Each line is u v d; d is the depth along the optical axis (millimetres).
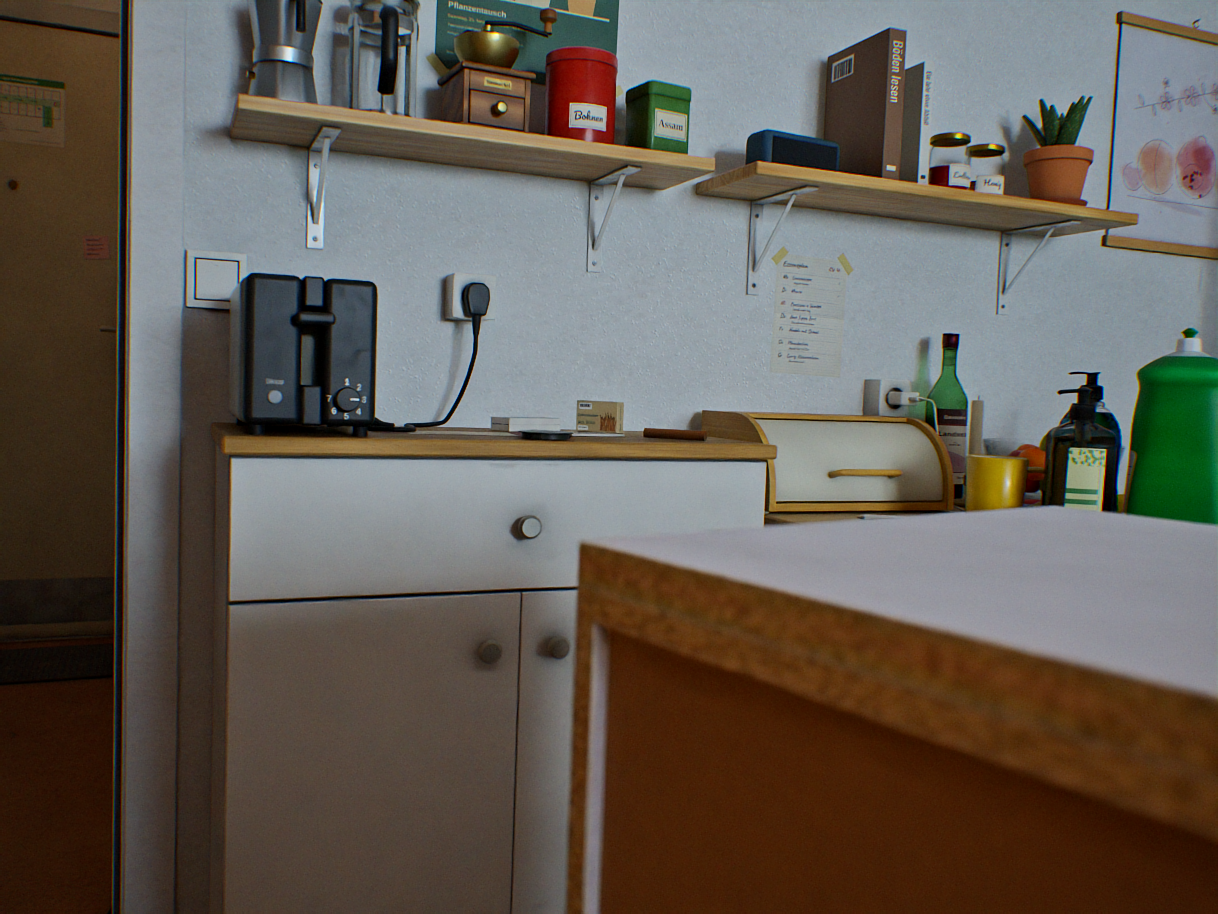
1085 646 343
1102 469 1394
